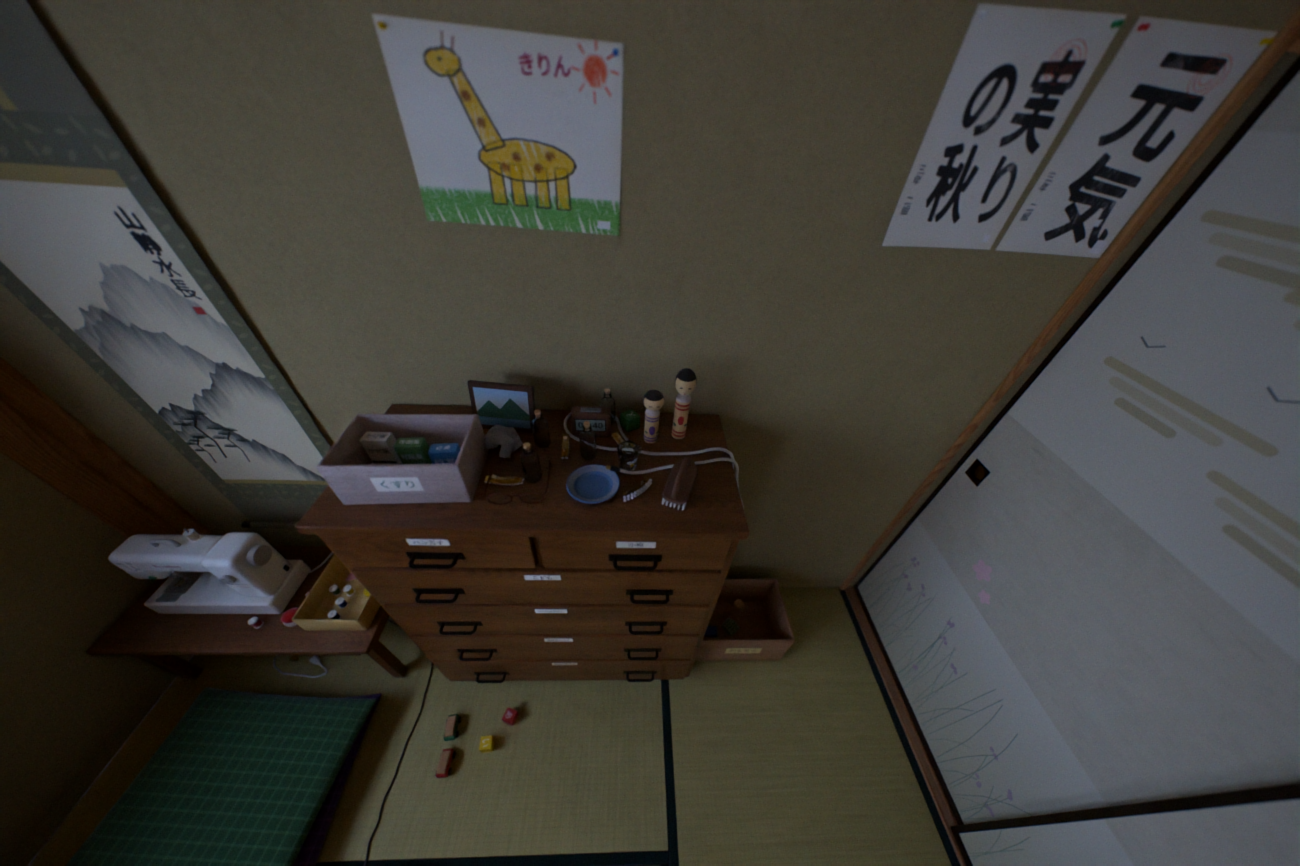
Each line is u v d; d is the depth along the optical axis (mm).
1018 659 1069
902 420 1155
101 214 743
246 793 1114
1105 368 889
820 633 1685
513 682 1479
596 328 935
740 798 1271
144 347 934
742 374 1033
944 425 1172
